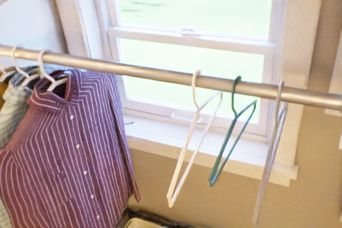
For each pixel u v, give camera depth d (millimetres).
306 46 1080
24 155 1039
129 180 1627
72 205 1274
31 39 1316
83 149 1266
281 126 1011
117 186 1535
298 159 1348
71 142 1199
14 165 1027
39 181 1119
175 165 1653
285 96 785
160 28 1437
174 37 1381
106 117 1338
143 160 1727
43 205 1159
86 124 1237
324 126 1226
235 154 1441
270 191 1499
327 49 1077
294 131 1265
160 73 896
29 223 1132
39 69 1170
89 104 1225
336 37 1048
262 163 1390
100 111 1297
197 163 1565
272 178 1436
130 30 1453
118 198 1570
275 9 1200
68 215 1284
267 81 1323
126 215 2021
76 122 1192
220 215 1722
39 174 1112
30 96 1070
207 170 1584
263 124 1438
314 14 1020
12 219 1087
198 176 1630
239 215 1665
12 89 1090
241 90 822
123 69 936
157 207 1899
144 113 1668
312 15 1024
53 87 1096
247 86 816
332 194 1375
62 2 1369
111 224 1535
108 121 1351
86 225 1371
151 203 1901
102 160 1382
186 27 1377
